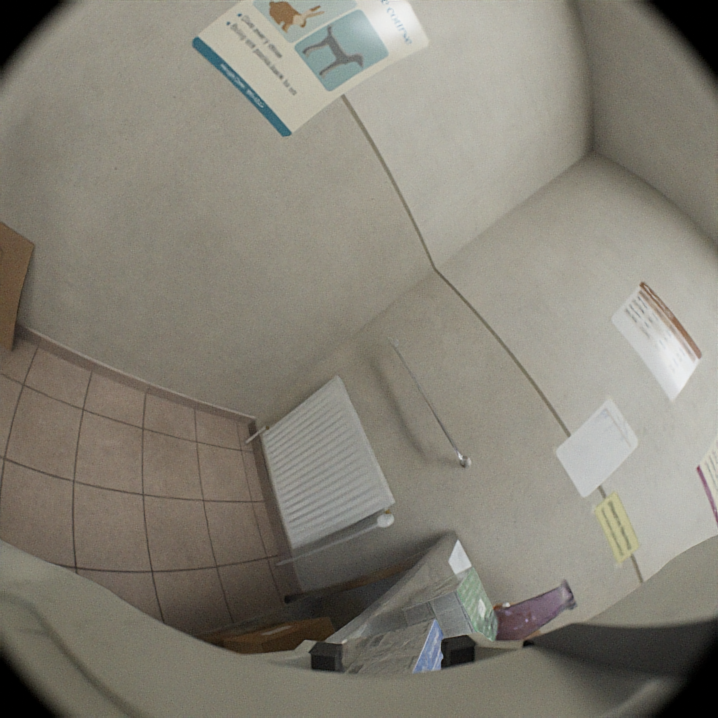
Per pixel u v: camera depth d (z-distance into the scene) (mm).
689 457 389
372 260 1075
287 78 463
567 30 316
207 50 312
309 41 391
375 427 1138
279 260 906
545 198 1026
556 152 891
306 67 453
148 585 544
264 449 1444
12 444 336
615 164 803
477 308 1069
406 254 1118
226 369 1184
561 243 927
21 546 209
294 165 675
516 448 812
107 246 555
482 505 805
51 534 340
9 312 371
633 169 711
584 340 779
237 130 527
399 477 1005
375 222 942
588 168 908
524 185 1019
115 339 784
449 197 962
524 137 801
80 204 413
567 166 978
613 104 524
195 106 421
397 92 581
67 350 665
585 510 597
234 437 1419
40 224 348
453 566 597
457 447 930
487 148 818
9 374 397
